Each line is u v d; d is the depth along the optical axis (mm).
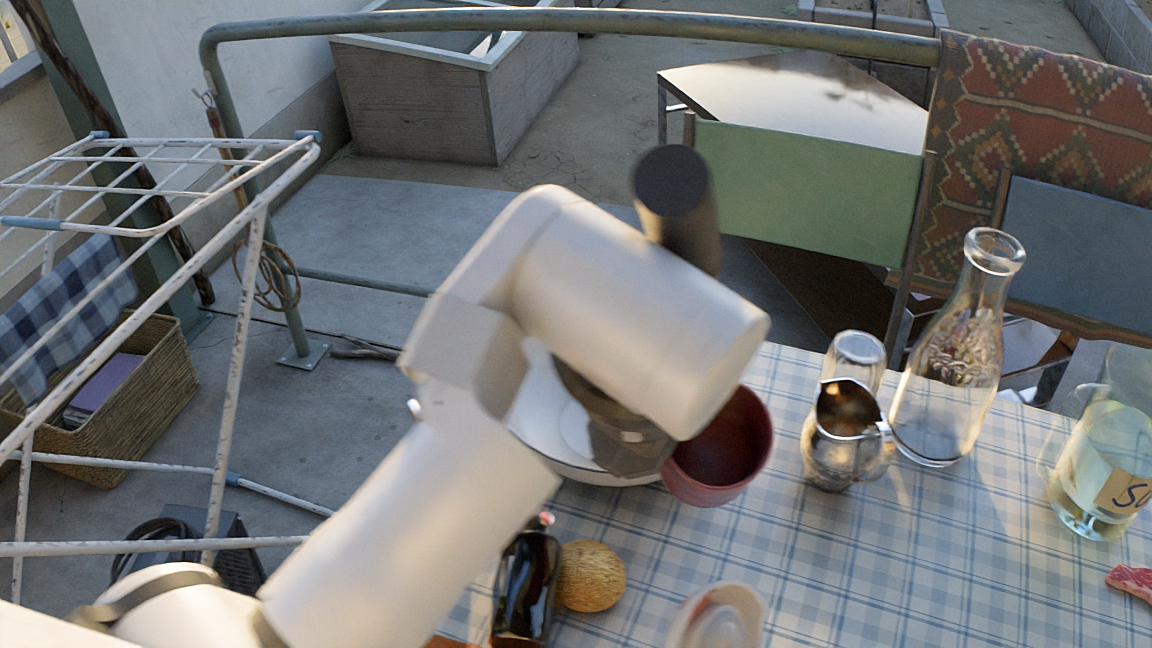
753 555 639
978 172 828
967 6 2776
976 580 530
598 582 644
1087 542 496
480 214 2506
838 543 612
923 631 524
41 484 2187
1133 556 463
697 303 278
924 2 2232
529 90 2795
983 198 843
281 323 2387
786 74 1816
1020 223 772
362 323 2270
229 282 2641
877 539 599
